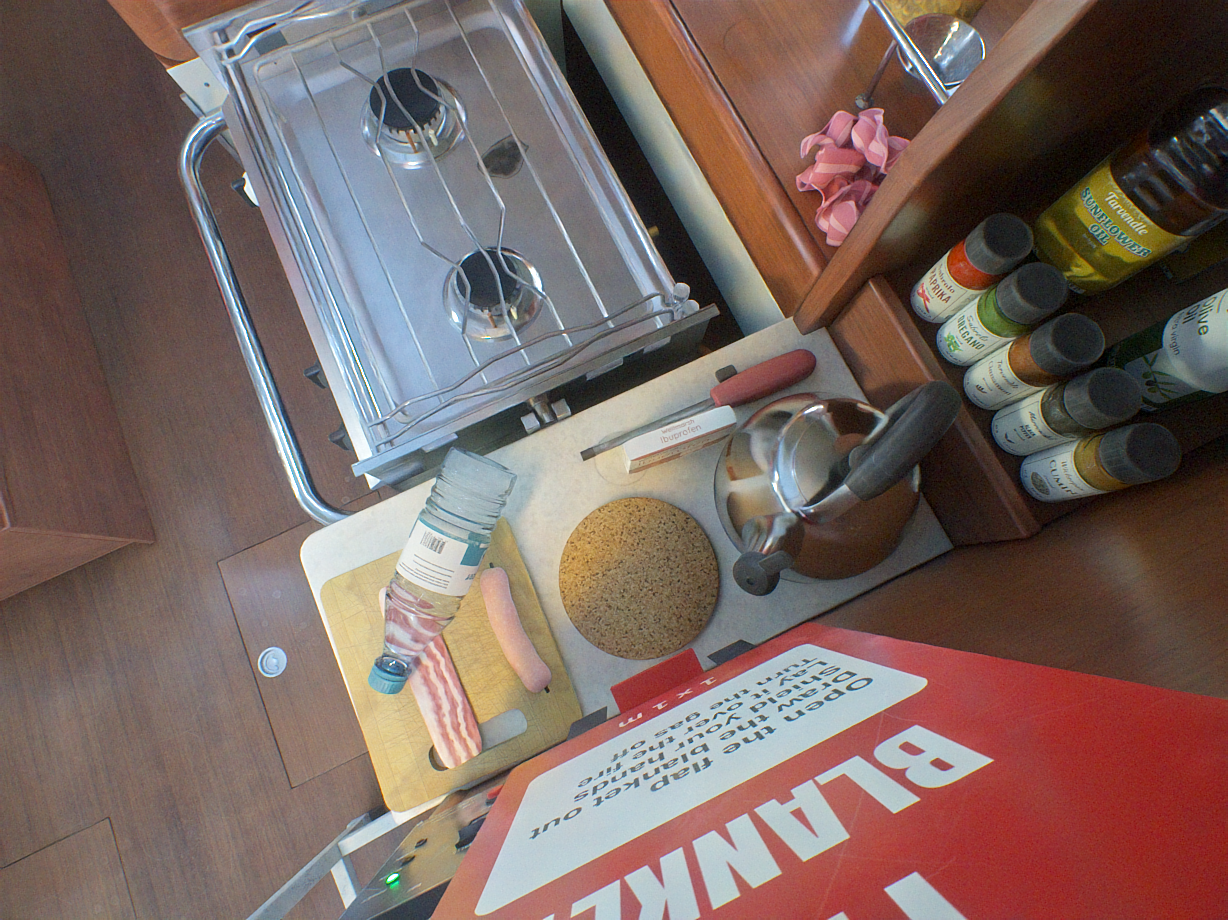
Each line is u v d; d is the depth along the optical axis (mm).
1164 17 306
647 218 1167
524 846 184
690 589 534
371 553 553
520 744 507
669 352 632
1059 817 90
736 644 363
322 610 543
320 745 1320
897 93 560
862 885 96
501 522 545
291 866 1272
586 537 544
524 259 655
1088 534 395
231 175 1613
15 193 1479
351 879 1087
